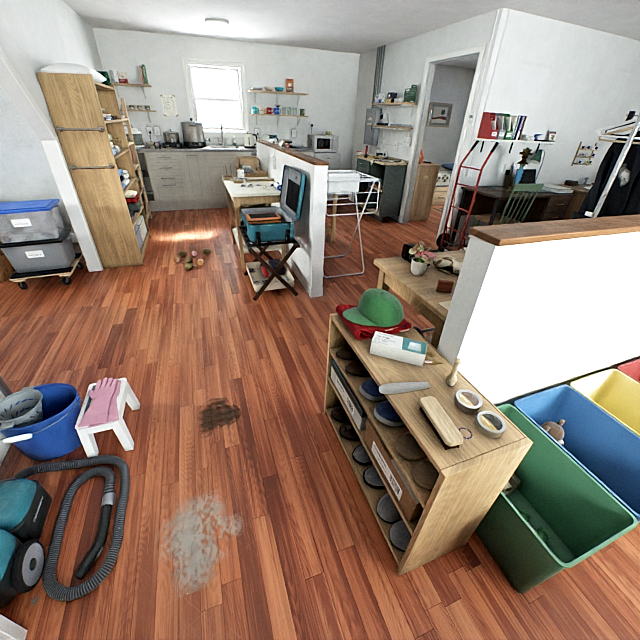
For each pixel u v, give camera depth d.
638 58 3.629
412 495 0.939
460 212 3.840
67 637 0.924
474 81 3.269
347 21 3.533
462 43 3.340
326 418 1.676
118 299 2.643
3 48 1.901
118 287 2.821
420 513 0.979
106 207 2.879
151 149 4.504
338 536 1.199
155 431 1.565
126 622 0.962
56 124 2.465
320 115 5.583
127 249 3.125
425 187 4.822
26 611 0.968
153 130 4.875
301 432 1.596
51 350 2.054
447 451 0.813
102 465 1.401
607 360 1.595
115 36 4.191
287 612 1.003
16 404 1.404
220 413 1.677
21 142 2.426
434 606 1.027
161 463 1.423
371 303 1.211
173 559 1.113
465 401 0.929
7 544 0.966
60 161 2.563
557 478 1.196
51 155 2.523
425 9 3.027
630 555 1.162
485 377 1.244
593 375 1.546
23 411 1.404
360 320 1.228
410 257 1.561
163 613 0.986
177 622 0.969
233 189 2.957
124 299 2.646
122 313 2.463
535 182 4.083
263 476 1.392
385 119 4.901
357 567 1.115
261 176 3.650
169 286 2.871
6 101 2.105
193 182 4.953
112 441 1.506
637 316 1.450
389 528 1.184
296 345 2.201
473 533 1.221
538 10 2.854
